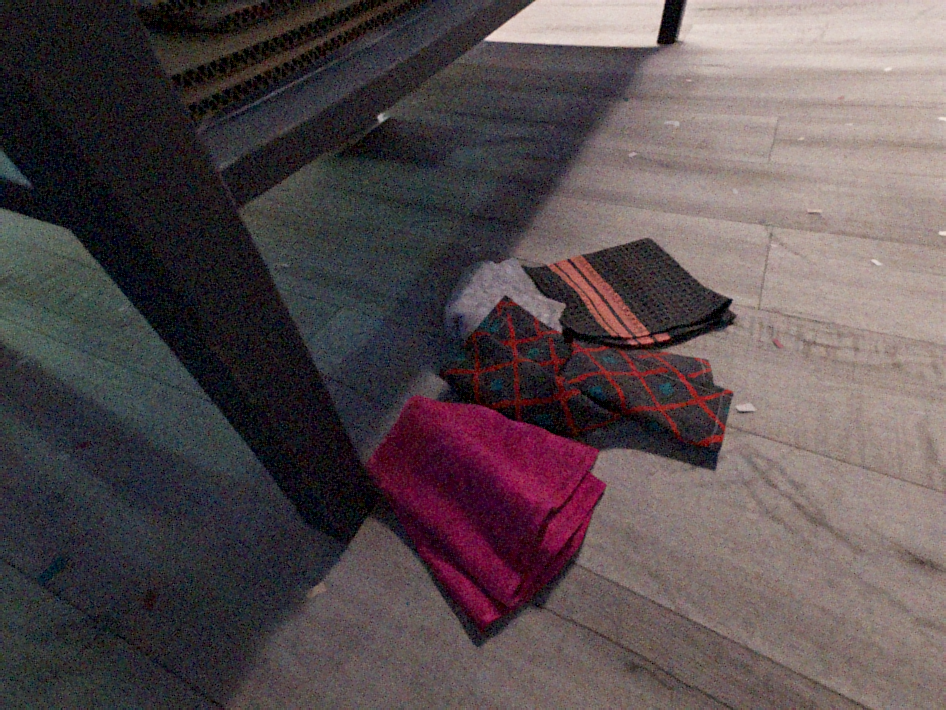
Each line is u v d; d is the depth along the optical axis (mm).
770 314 545
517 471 395
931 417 444
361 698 327
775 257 613
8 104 156
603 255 625
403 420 417
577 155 853
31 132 161
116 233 185
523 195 774
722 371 494
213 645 357
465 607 349
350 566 384
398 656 341
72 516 437
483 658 336
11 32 142
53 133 156
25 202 216
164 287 200
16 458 484
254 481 444
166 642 361
